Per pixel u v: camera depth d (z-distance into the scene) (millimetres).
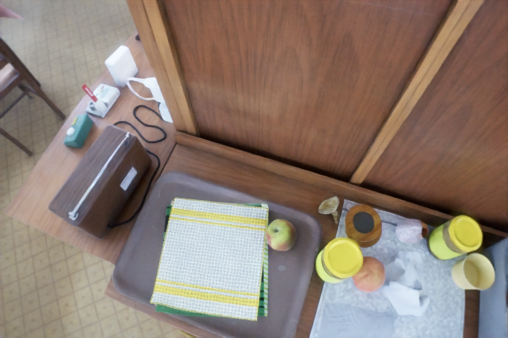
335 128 653
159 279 699
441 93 472
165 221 767
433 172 664
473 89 441
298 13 439
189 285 694
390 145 637
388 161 689
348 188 790
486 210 718
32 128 1965
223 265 718
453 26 356
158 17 510
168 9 507
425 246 766
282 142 773
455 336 666
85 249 769
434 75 431
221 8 474
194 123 814
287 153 811
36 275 1529
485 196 669
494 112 462
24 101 2074
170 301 674
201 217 769
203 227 758
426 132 563
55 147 909
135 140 756
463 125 512
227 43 539
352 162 745
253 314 669
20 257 1569
